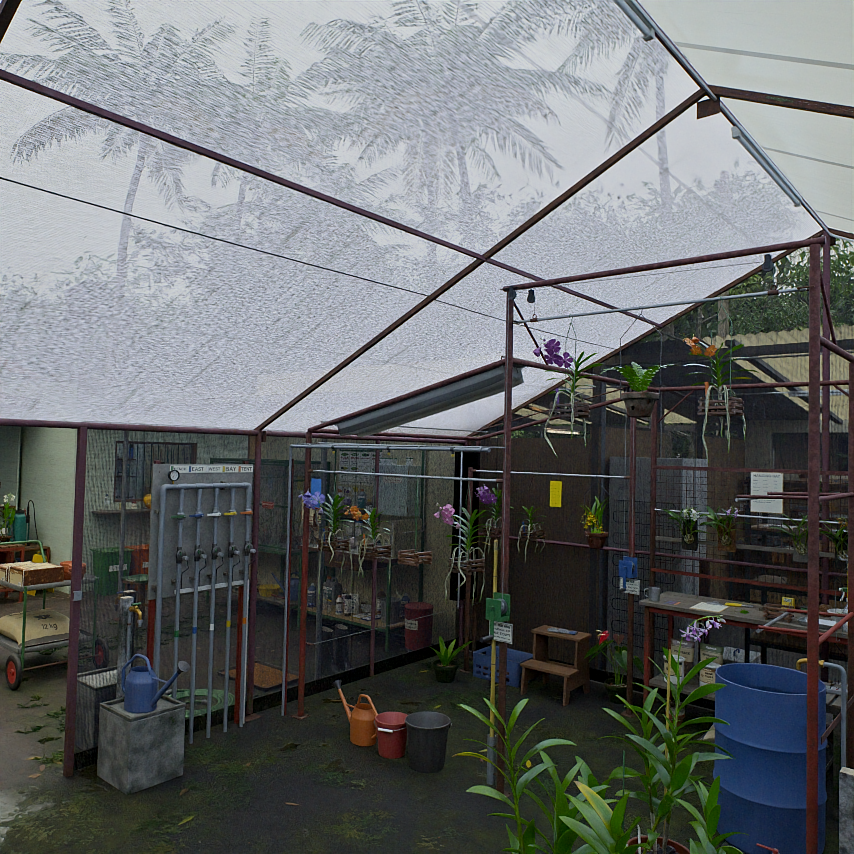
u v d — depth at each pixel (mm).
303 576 4984
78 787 3863
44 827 3453
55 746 4378
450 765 4246
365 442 5851
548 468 6277
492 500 5880
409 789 3932
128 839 3365
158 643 4299
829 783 4130
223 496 4720
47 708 4997
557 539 6226
